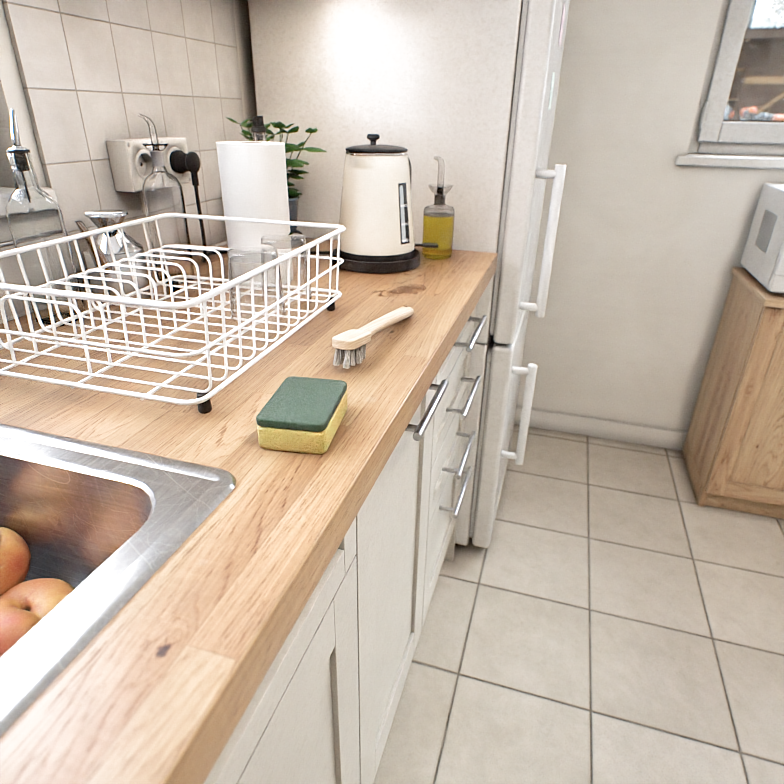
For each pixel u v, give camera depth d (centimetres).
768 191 171.2
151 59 100.0
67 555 52.5
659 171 186.4
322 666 59.4
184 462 48.5
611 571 163.6
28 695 29.2
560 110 187.3
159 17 100.4
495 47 111.1
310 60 122.2
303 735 59.1
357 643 72.1
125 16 93.1
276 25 121.3
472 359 140.8
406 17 113.4
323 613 57.1
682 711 125.3
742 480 182.3
